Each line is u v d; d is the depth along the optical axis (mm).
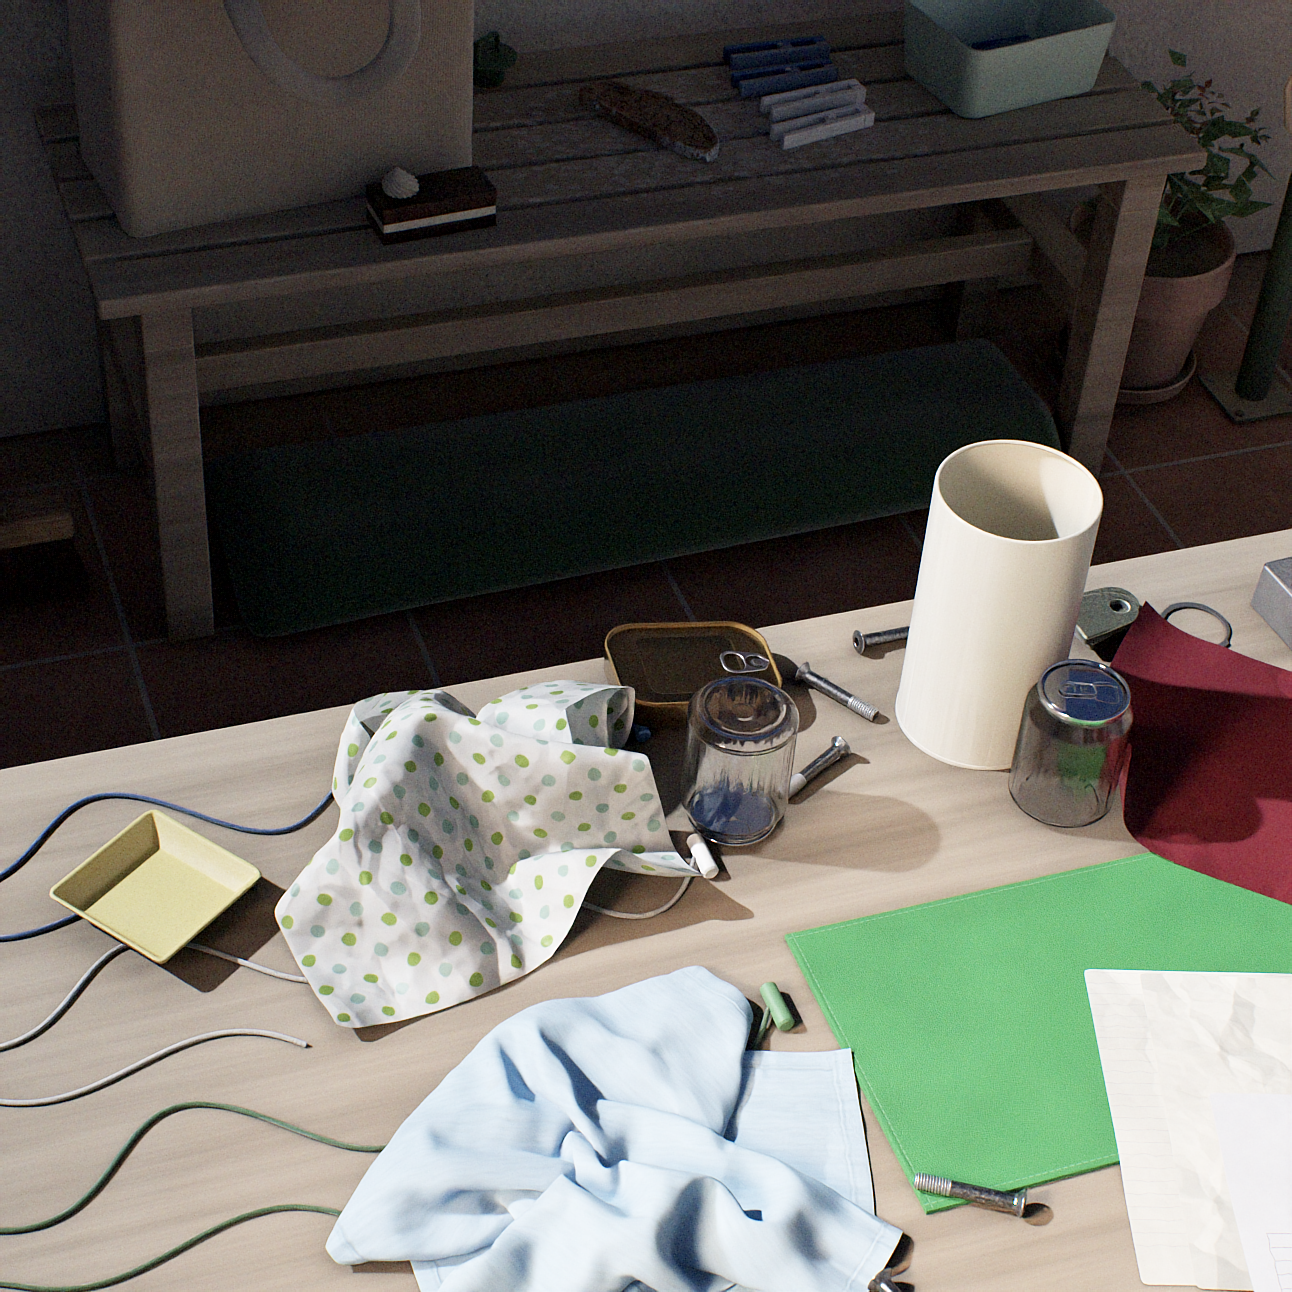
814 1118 1357
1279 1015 1430
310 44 2456
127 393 2670
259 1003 1393
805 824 1524
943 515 1474
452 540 2784
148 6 2342
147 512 2890
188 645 2726
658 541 2837
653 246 3115
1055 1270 1296
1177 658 1659
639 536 2830
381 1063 1367
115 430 2898
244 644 2733
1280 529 3006
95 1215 1283
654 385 3140
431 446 2869
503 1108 1322
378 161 2561
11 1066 1349
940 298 3329
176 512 2612
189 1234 1278
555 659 2749
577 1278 1235
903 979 1433
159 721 2636
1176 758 1589
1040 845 1524
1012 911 1478
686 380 3153
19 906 1434
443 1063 1370
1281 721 1621
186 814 1496
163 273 2450
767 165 2676
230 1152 1317
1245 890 1503
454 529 2791
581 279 3111
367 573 2753
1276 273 3065
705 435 2921
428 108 2546
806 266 2911
